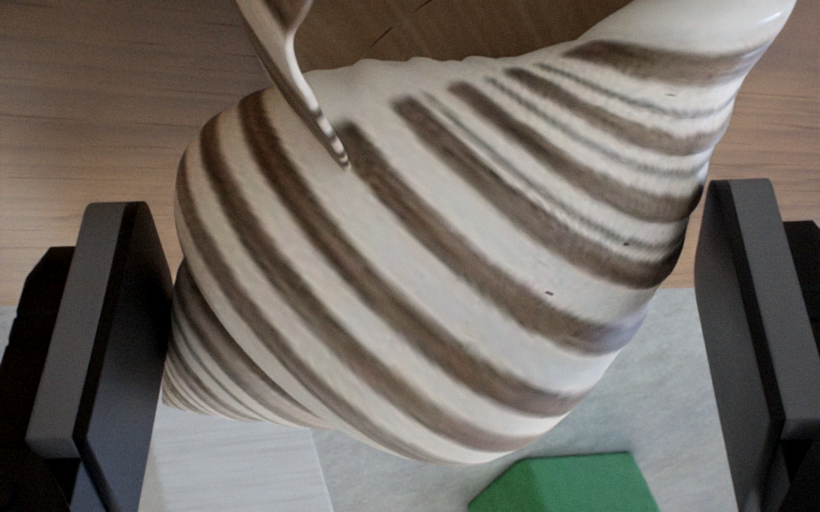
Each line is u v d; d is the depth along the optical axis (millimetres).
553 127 138
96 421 133
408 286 132
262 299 135
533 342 138
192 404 166
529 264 135
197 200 142
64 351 137
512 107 139
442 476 2419
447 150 134
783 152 263
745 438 138
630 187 140
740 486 142
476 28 184
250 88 192
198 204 142
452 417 139
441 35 186
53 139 187
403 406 136
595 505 2484
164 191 207
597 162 139
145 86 184
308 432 1148
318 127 128
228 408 161
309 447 1138
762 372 130
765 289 137
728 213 145
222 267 137
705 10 143
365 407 137
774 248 141
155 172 202
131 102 186
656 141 141
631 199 140
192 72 185
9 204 197
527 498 2432
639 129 140
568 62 143
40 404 133
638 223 142
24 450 128
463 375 136
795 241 147
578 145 138
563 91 140
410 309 132
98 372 135
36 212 201
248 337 139
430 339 133
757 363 131
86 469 134
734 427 143
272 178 136
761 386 129
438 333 133
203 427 1103
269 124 142
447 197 133
